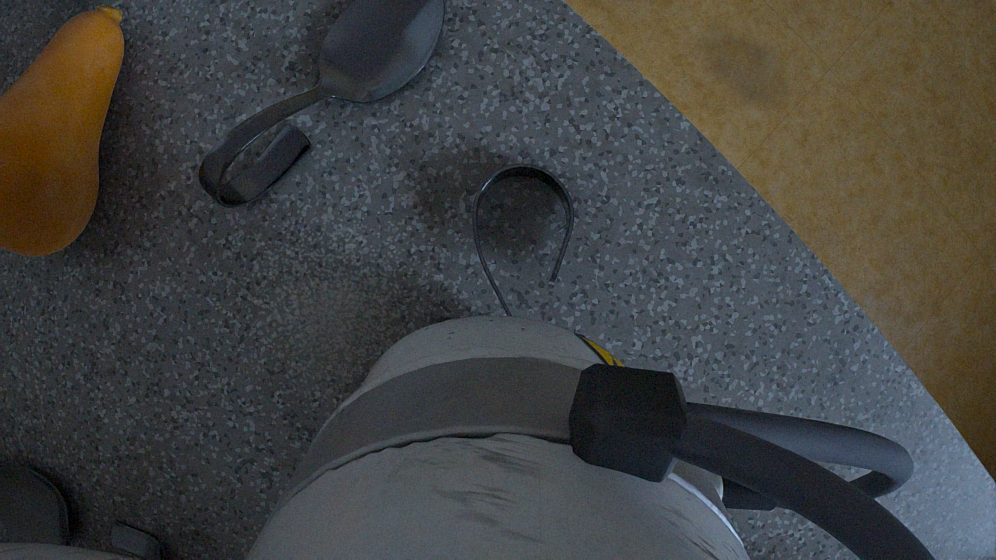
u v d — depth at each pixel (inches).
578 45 8.81
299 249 9.14
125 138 9.15
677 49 43.05
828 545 9.10
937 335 43.43
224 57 9.02
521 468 2.13
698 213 8.88
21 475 9.42
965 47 41.93
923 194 42.85
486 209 9.00
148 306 9.29
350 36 8.79
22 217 7.12
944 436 8.92
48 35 9.11
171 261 9.23
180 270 9.24
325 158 9.05
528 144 8.92
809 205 43.32
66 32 7.81
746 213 8.85
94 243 9.27
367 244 9.10
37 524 9.51
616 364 4.85
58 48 7.68
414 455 2.29
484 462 2.17
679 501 2.23
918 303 43.36
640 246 8.94
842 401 8.96
